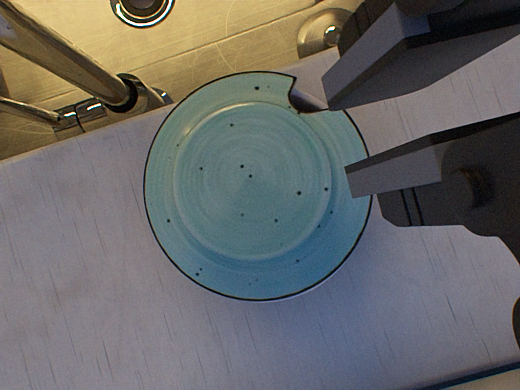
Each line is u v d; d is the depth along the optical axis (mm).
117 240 305
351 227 215
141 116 308
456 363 285
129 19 694
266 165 198
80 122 447
